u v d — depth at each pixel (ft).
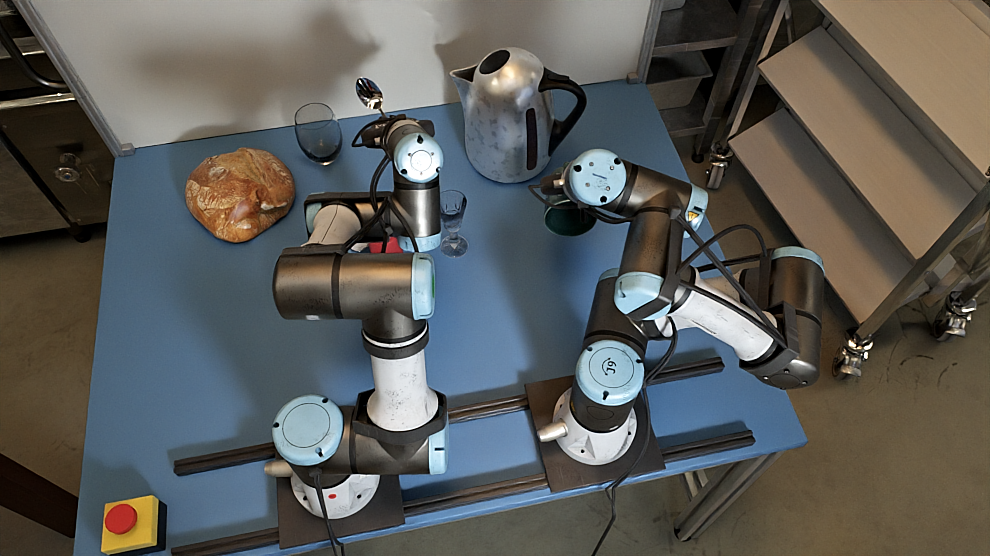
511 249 4.339
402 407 2.829
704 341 4.013
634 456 3.563
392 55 4.562
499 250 4.334
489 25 4.523
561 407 3.519
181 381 3.848
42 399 6.241
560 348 3.980
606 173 2.599
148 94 4.420
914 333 6.688
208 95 4.522
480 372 3.896
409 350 2.661
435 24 4.433
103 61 4.163
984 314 6.808
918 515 5.779
